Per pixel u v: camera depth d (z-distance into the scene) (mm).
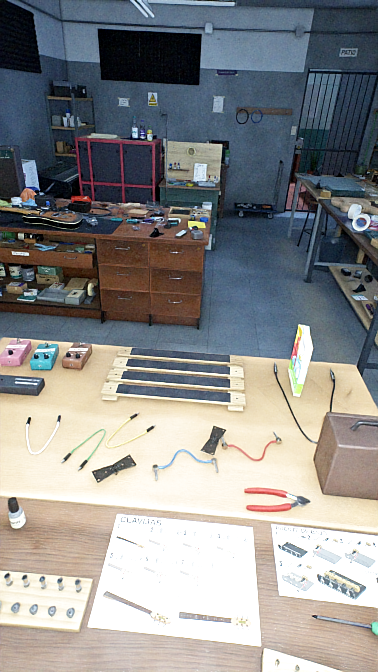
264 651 644
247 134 6296
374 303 3342
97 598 725
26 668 639
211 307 3629
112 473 942
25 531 828
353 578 776
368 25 5531
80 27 5780
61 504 884
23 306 3344
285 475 977
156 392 1195
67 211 3110
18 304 3251
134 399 1196
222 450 1037
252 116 6166
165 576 762
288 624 705
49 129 5573
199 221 3316
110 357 1382
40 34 5153
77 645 666
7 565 770
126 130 6401
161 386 1255
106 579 753
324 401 1228
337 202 3543
